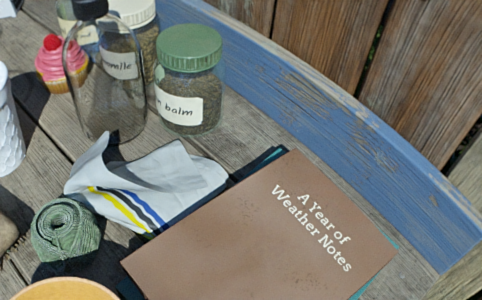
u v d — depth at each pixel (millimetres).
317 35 351
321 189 365
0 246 351
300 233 349
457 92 275
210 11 395
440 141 323
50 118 453
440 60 269
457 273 409
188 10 411
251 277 335
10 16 542
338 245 345
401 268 387
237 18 419
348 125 360
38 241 337
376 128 335
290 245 345
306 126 410
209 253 343
